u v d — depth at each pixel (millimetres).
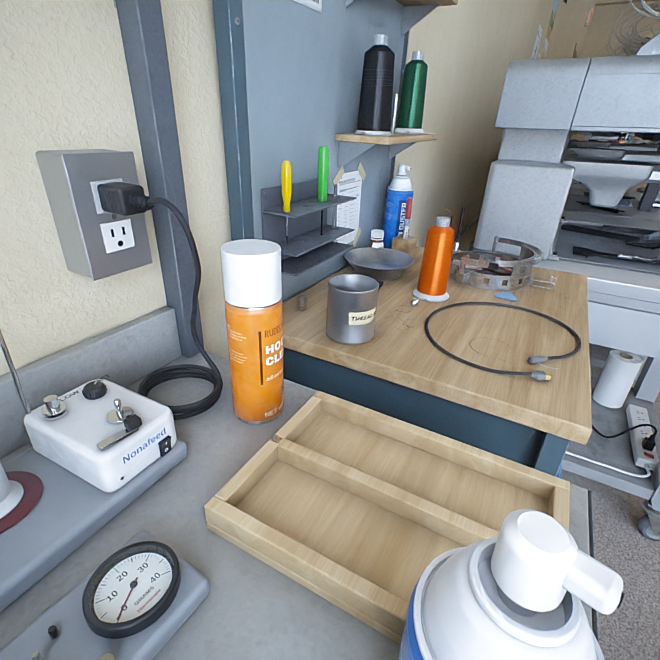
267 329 413
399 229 1019
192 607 284
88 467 342
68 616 271
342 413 459
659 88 867
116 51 428
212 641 276
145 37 413
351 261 903
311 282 818
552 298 811
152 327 526
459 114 1635
